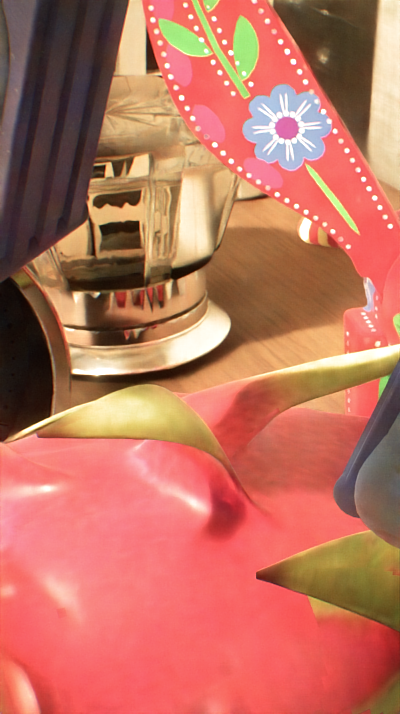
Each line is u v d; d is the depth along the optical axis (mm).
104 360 368
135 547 159
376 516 127
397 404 121
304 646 158
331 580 153
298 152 291
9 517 164
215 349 391
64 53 123
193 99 286
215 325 387
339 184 294
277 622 158
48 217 137
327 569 153
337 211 297
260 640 157
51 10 119
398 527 126
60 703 148
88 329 370
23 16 118
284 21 591
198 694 153
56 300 368
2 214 130
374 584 159
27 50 120
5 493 167
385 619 162
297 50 283
